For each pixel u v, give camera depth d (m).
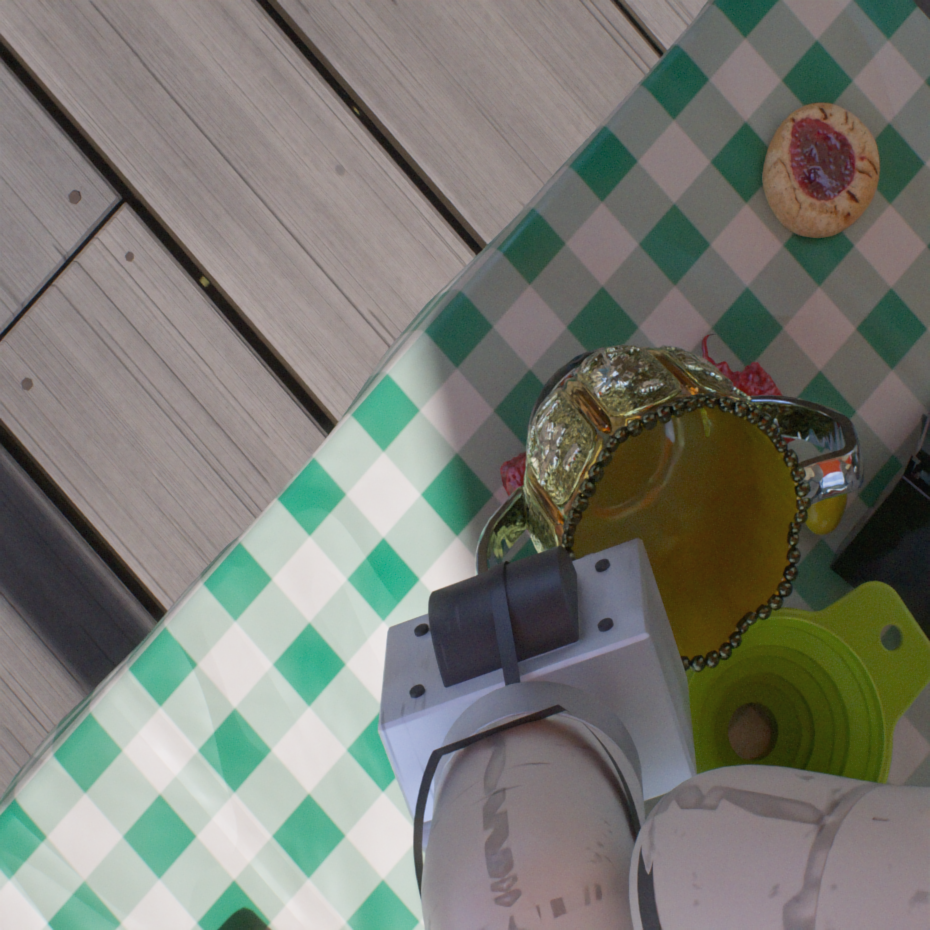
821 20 1.181
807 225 1.162
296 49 1.921
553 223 1.169
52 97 1.918
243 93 1.916
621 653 0.892
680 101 1.175
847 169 1.163
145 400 1.896
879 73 1.181
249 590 1.152
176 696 1.147
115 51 1.913
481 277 1.167
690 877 0.744
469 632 0.909
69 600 1.884
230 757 1.147
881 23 1.182
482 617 0.910
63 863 1.140
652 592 0.935
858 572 1.148
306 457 1.899
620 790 0.840
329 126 1.917
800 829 0.731
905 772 1.160
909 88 1.181
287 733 1.148
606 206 1.171
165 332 1.900
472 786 0.834
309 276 1.909
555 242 1.168
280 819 1.146
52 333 1.896
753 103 1.177
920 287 1.175
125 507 1.890
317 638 1.152
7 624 1.881
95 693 1.202
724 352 1.169
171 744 1.146
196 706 1.147
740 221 1.173
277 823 1.146
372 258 1.912
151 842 1.143
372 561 1.155
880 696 1.060
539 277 1.167
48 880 1.140
